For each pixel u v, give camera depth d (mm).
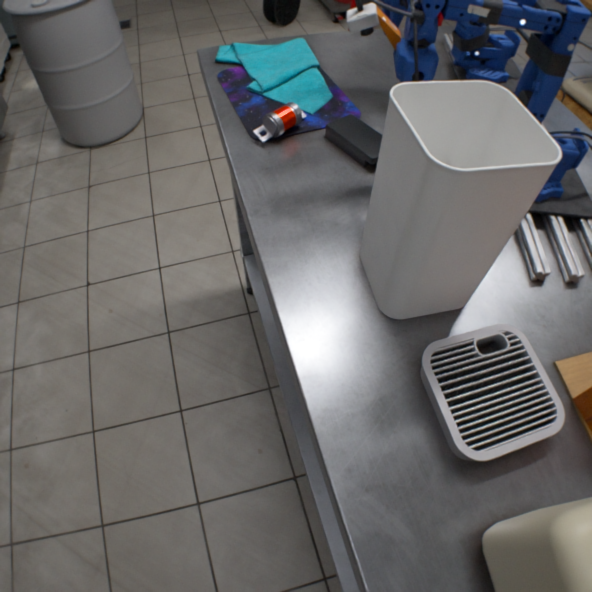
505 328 442
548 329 477
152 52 2638
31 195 1869
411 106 378
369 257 491
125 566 1065
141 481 1199
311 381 441
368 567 343
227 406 1336
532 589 255
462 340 434
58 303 1537
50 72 1660
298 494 1192
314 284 508
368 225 474
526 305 495
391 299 456
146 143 2070
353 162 632
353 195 592
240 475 1219
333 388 437
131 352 1433
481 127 404
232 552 1099
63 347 1436
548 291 507
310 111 698
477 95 378
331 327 476
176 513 1152
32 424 1278
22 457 1217
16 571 1035
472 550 349
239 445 1269
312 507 1172
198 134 2105
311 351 460
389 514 368
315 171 619
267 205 579
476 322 482
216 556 1092
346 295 500
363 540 356
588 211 554
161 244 1698
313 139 662
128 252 1675
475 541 353
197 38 2745
